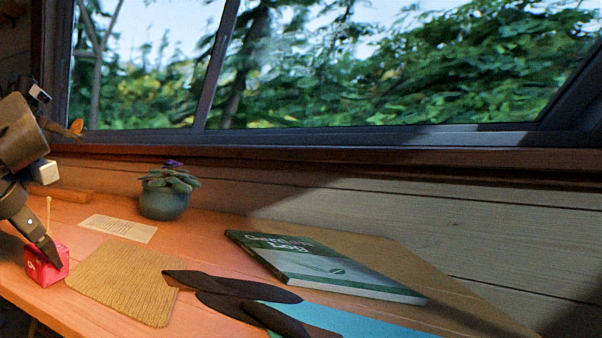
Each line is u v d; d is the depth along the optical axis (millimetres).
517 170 398
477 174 421
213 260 434
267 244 462
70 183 1041
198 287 350
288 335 261
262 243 467
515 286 434
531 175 391
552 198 392
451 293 337
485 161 402
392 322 288
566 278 402
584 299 397
